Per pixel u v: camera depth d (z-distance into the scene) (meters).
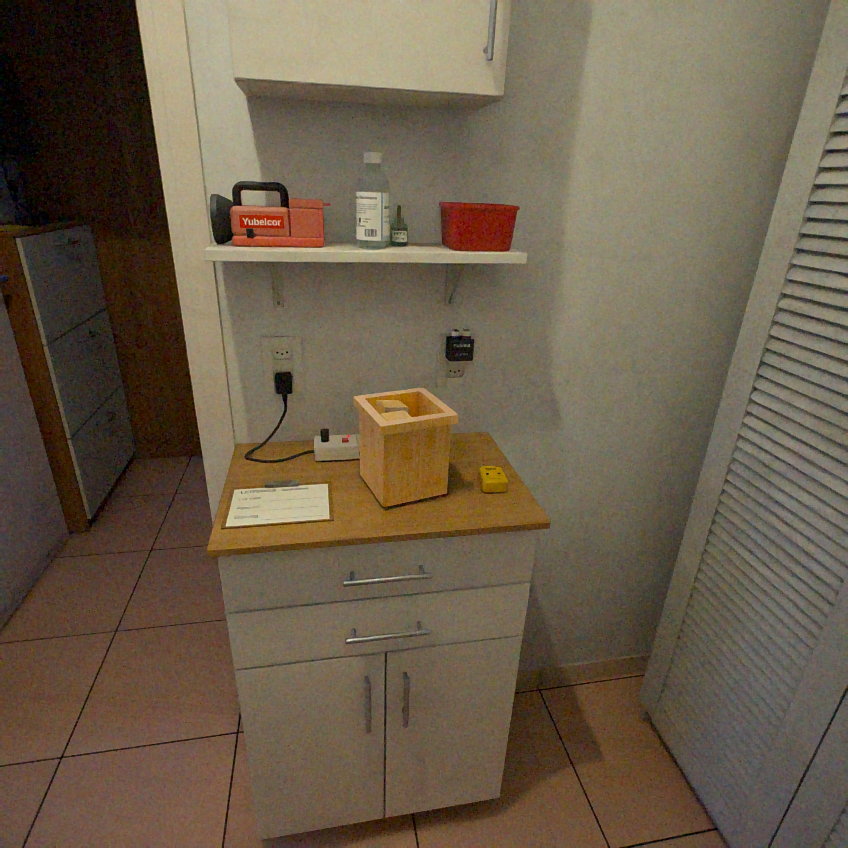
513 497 0.989
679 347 1.256
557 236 1.098
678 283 1.190
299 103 0.924
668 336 1.239
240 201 0.897
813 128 0.911
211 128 0.915
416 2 0.759
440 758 1.157
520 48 0.951
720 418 1.154
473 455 1.136
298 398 1.136
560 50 0.964
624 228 1.117
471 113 0.978
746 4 0.989
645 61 0.997
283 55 0.755
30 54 2.106
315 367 1.116
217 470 1.154
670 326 1.229
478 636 1.031
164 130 0.897
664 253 1.155
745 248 1.185
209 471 1.157
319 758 1.087
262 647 0.945
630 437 1.334
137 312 2.555
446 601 0.980
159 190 2.370
